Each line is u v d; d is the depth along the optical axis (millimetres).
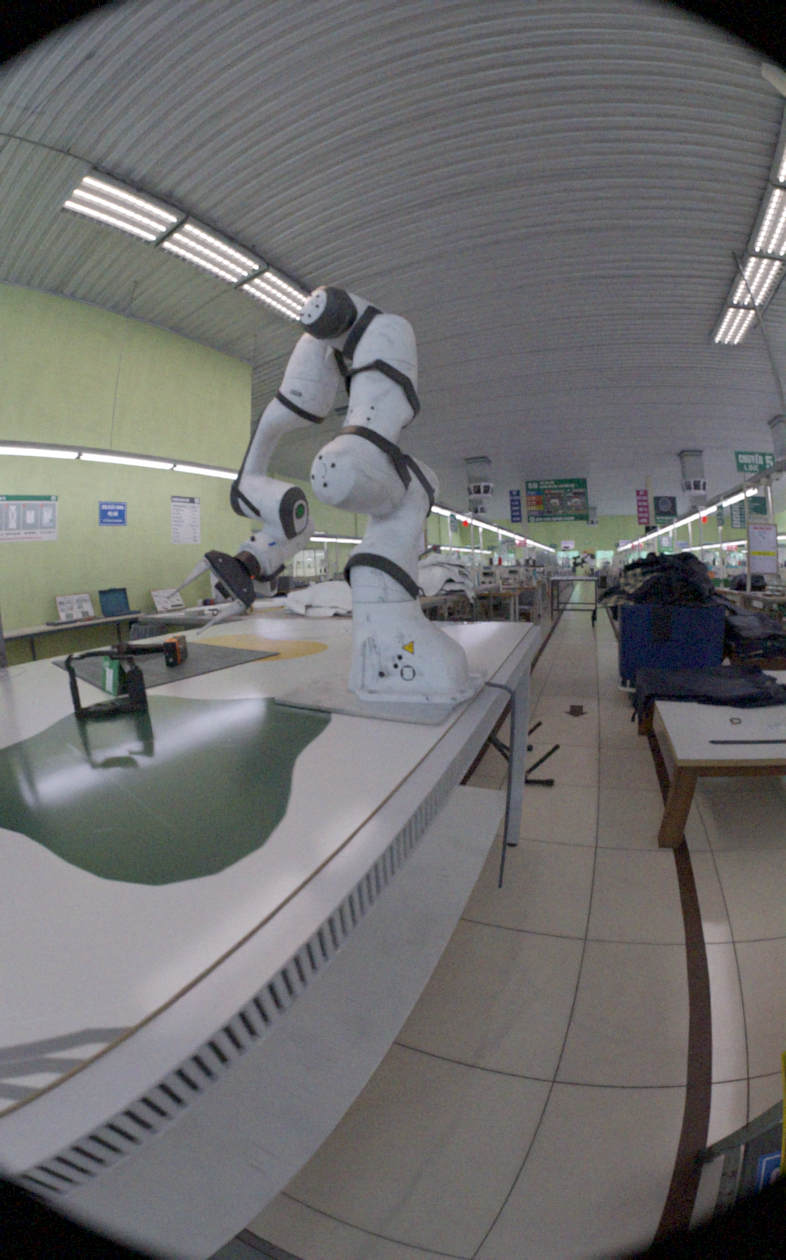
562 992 741
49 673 839
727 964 624
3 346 2421
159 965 150
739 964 601
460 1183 243
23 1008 85
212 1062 110
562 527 30138
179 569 5135
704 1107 240
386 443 569
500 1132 364
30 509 3187
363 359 574
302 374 683
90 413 3662
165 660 907
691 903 918
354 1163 306
